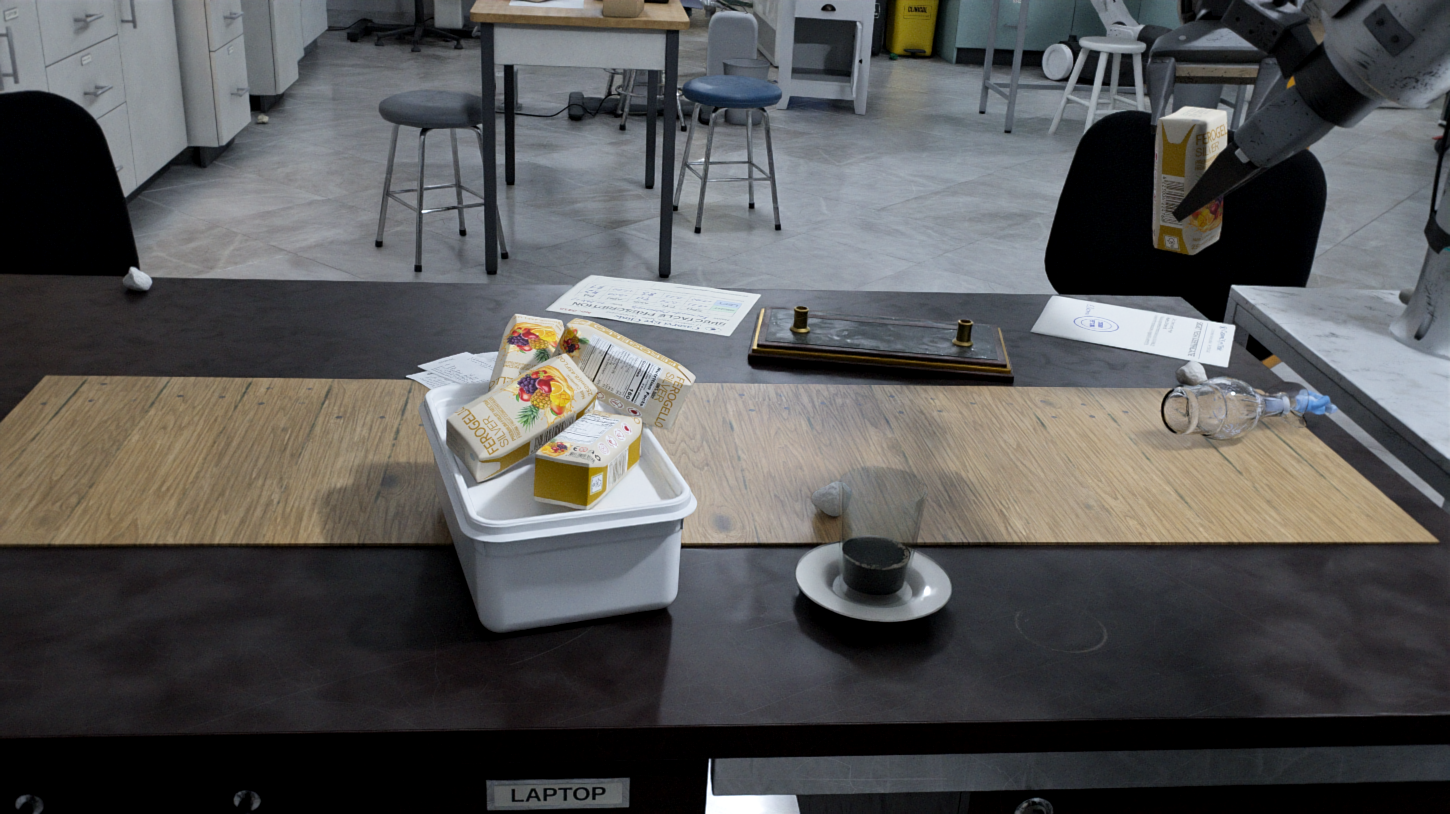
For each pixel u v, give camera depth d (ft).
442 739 2.632
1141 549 3.450
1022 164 18.725
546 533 2.810
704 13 31.838
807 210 15.868
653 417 3.209
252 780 2.725
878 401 4.236
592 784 2.803
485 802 2.803
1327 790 3.021
